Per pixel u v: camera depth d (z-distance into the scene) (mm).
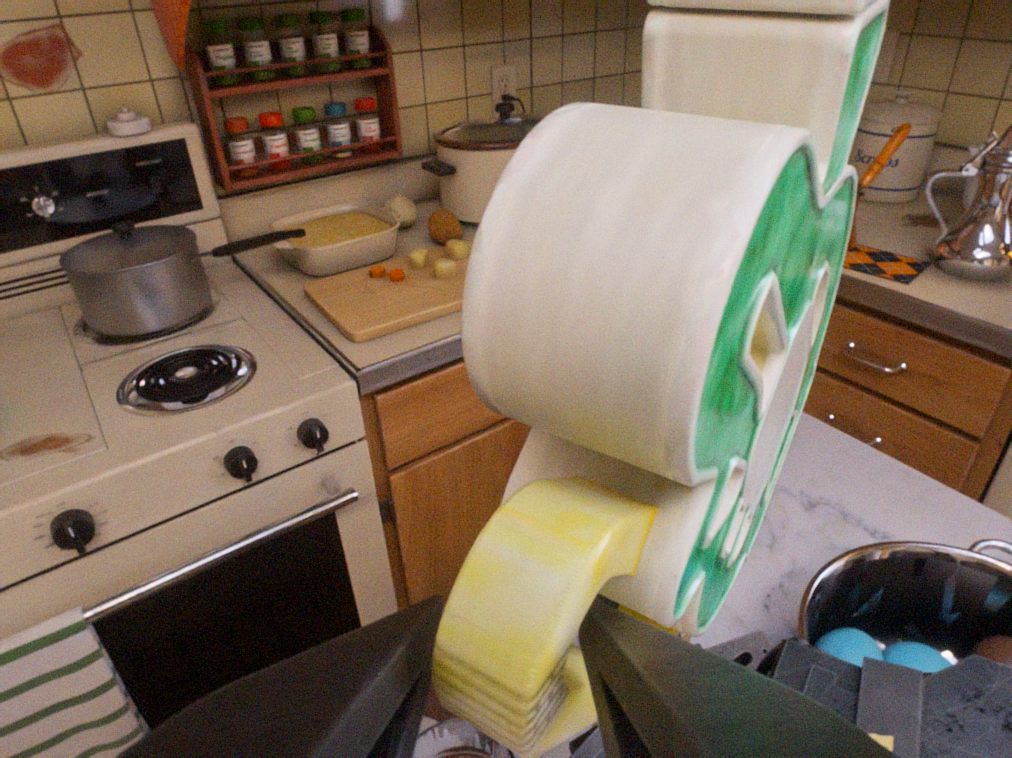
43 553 771
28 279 1134
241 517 910
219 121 1258
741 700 82
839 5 125
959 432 1116
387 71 1334
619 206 105
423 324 1047
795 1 128
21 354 1031
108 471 781
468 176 1343
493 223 114
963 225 1114
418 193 1567
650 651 102
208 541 895
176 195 1211
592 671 125
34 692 762
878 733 243
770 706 80
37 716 776
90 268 988
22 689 752
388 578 1140
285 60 1239
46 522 758
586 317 105
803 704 80
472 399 1115
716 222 98
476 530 1268
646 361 101
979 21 1368
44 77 1072
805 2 128
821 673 268
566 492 126
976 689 248
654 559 139
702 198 100
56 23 1053
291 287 1184
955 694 249
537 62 1620
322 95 1352
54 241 1126
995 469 1109
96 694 805
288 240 1246
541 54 1617
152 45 1144
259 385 932
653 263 100
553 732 122
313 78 1255
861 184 1240
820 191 145
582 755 345
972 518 768
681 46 144
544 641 104
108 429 853
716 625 659
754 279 116
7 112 1063
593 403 111
